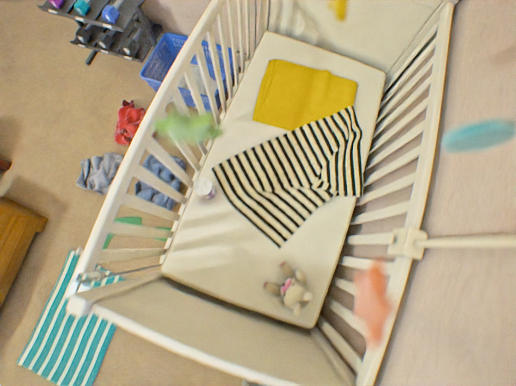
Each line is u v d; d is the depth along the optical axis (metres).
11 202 1.540
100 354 1.400
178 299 0.891
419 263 0.634
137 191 1.567
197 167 1.278
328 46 1.277
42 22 1.913
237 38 1.563
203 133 0.241
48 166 1.649
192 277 1.017
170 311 0.744
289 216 1.074
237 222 1.068
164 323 0.641
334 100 1.178
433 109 0.718
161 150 0.833
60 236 1.552
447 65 0.804
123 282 0.771
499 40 0.580
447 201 0.608
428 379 0.449
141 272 1.524
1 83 1.783
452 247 0.533
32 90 1.774
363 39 1.148
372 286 0.176
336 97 1.182
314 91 1.184
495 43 0.591
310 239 1.060
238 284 1.016
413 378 0.486
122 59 1.838
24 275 1.490
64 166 1.652
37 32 1.890
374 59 1.238
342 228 1.072
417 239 0.617
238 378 1.405
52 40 1.875
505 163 0.458
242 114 1.168
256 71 1.218
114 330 1.435
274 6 1.150
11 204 1.489
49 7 1.321
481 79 0.606
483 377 0.357
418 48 0.989
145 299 0.756
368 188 1.237
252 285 1.017
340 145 1.124
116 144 1.692
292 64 1.213
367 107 1.192
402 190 0.880
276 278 1.025
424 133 0.734
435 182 0.690
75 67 1.820
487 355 0.083
